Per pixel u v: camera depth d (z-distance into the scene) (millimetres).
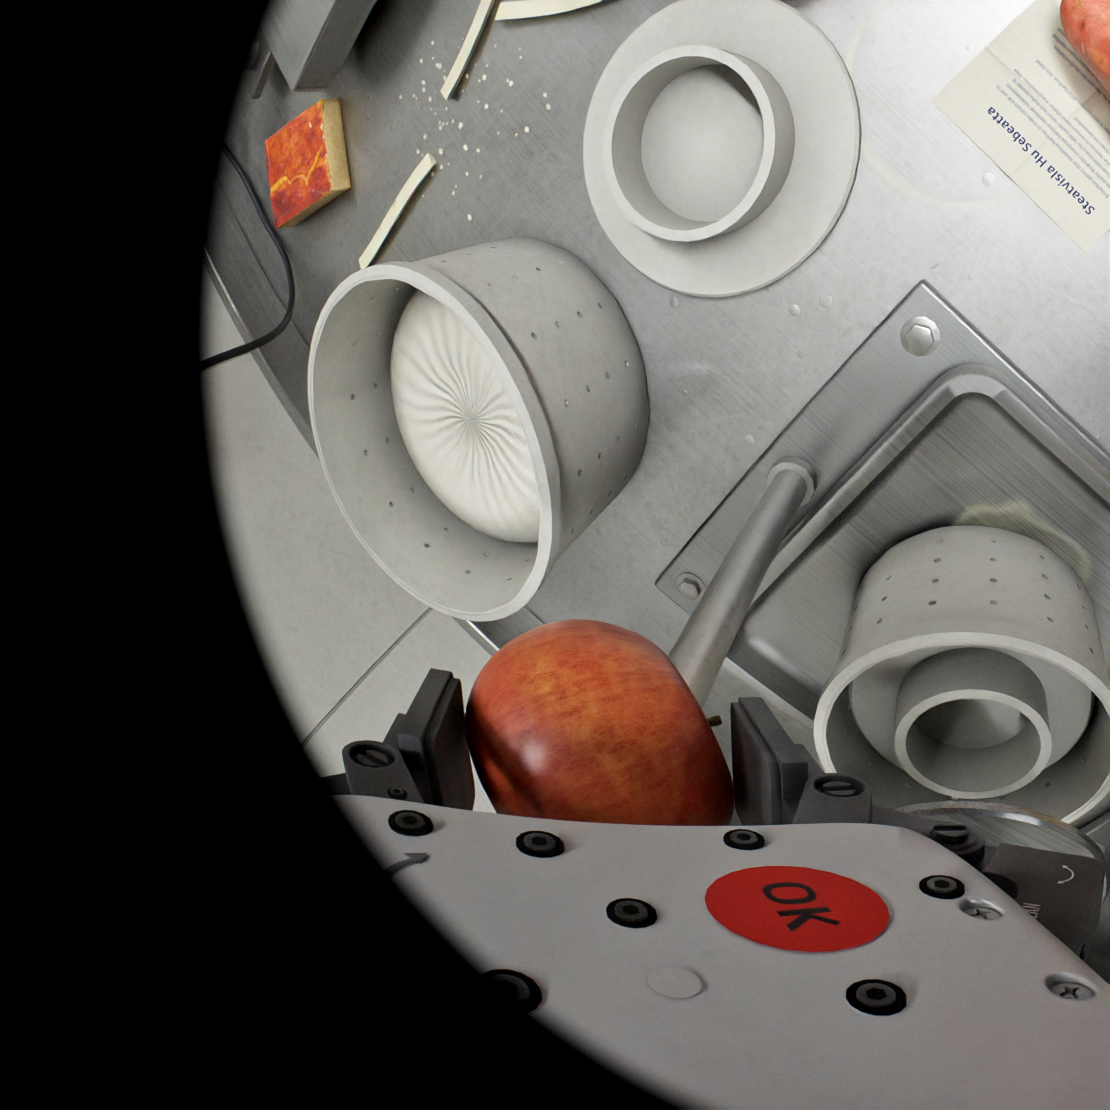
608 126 357
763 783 117
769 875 67
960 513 465
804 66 396
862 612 406
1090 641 401
